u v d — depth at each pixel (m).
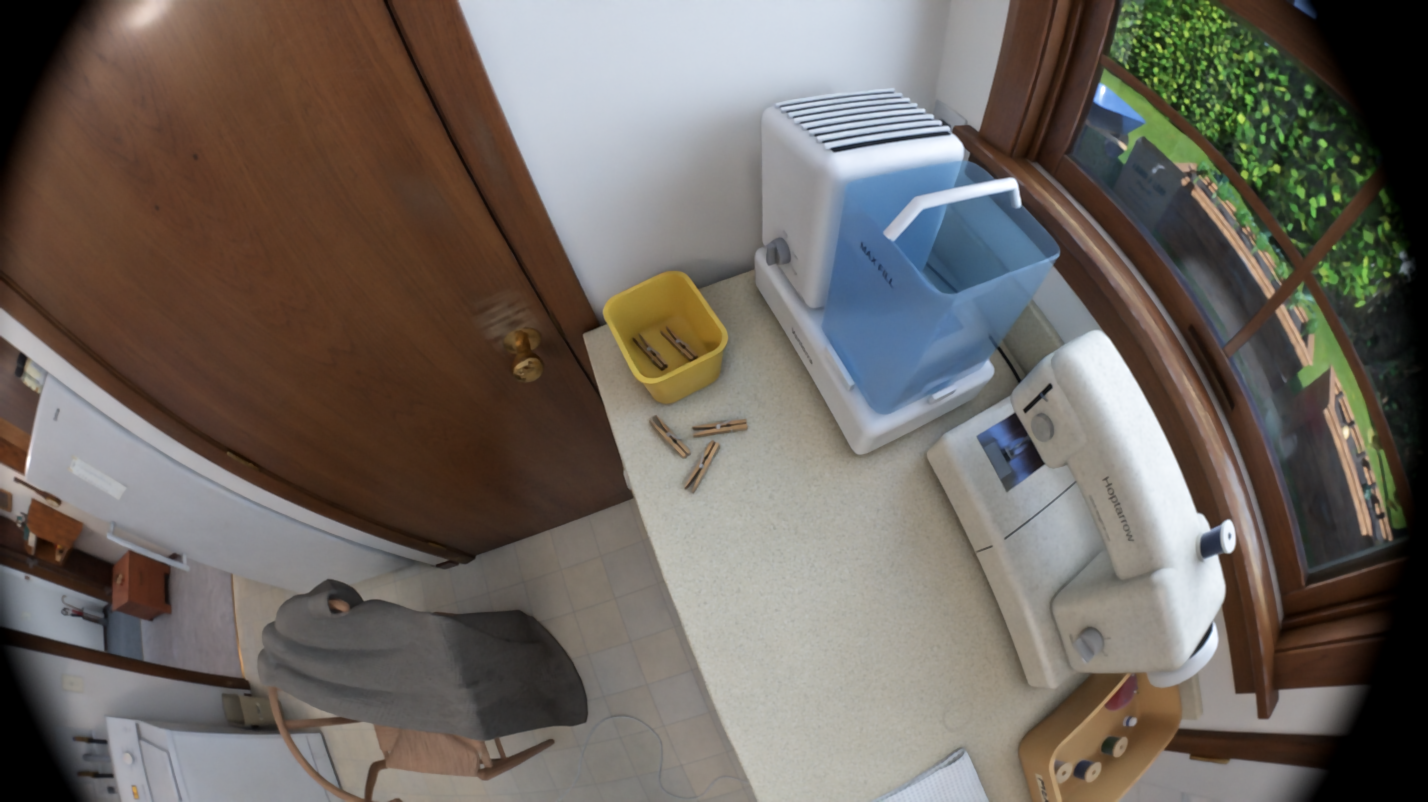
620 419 0.625
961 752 0.362
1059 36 0.256
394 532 1.061
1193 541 0.199
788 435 0.587
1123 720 0.301
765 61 0.422
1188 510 0.213
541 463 1.060
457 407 0.758
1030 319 0.527
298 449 0.637
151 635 1.221
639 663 1.268
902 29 0.402
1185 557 0.196
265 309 0.397
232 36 0.121
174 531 0.592
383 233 0.425
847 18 0.382
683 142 0.496
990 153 0.446
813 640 0.469
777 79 0.449
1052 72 0.309
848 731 0.411
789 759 0.404
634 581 1.391
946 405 0.512
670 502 0.565
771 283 0.606
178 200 0.198
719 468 0.578
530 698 1.118
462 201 0.446
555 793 1.061
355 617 0.815
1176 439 0.303
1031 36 0.279
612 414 0.630
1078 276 0.410
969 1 0.330
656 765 1.103
